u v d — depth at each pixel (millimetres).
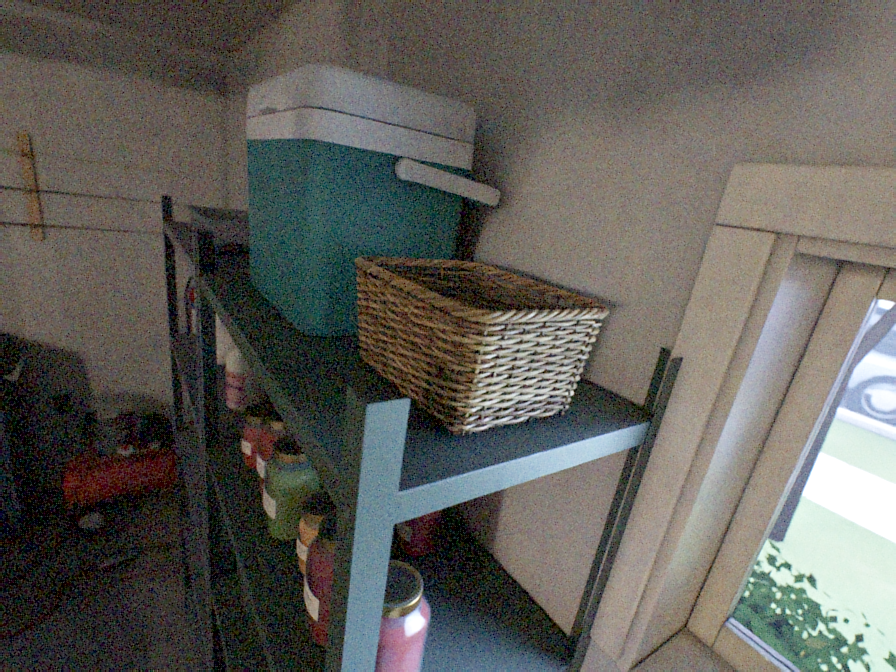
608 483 627
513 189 734
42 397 2454
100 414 2357
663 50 522
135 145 2304
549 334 430
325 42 1305
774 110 440
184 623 2002
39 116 2079
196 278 930
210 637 1233
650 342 561
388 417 307
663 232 538
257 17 1664
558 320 423
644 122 547
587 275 630
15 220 2154
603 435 482
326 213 583
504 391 429
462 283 652
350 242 613
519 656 662
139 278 2512
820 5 406
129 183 2343
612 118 581
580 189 629
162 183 2420
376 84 560
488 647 668
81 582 2115
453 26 828
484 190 685
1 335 2263
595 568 649
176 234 1282
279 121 631
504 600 752
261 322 667
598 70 593
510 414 453
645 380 570
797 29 421
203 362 974
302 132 560
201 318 913
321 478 384
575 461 468
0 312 2240
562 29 634
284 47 1599
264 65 1813
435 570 791
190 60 2307
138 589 2124
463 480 378
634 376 582
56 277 2311
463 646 664
